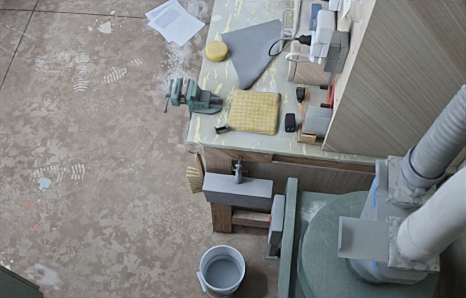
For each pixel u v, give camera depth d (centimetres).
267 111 144.4
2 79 262.5
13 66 266.4
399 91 108.8
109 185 234.7
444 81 103.0
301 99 145.6
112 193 232.9
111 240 222.7
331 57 112.5
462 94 76.9
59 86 260.1
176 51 270.4
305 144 141.0
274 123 142.6
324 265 122.5
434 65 98.7
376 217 103.4
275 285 214.2
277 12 163.1
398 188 98.3
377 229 95.3
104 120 250.7
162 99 256.4
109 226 225.7
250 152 144.5
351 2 112.5
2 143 244.7
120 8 284.9
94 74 263.6
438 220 74.0
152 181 235.8
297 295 133.3
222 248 204.9
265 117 143.9
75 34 276.2
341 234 92.5
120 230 224.9
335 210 129.0
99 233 224.1
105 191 233.4
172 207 230.0
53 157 241.2
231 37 158.1
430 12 85.3
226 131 142.7
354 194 131.0
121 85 260.3
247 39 157.8
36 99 256.5
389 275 97.4
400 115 117.7
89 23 279.9
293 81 150.6
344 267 122.3
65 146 244.0
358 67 103.2
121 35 275.6
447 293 133.8
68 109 253.7
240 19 161.6
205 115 145.0
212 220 211.1
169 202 231.1
